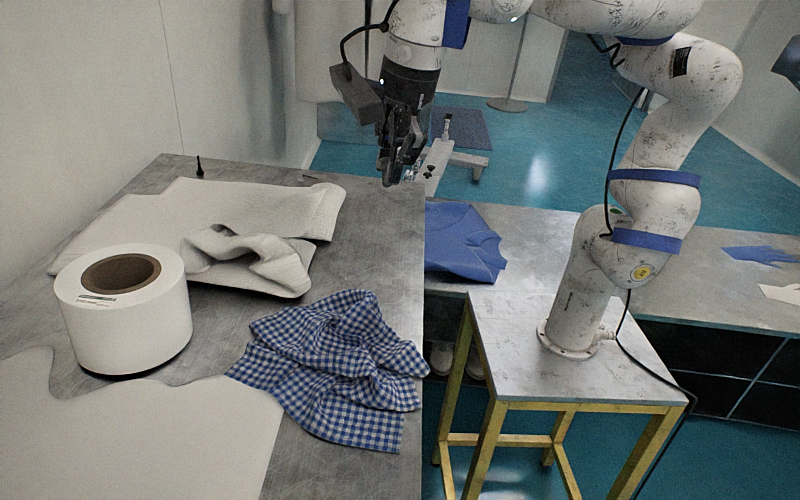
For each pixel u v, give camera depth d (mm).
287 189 1123
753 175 3707
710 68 696
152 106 1238
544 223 1911
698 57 701
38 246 904
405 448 619
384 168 709
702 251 1845
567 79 5567
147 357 666
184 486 555
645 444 1052
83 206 1014
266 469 580
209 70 1558
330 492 565
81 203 1006
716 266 1769
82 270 666
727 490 1587
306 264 887
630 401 961
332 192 1072
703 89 713
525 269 1645
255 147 2119
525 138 3945
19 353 688
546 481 1536
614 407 972
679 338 1763
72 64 943
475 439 1477
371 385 659
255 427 621
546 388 958
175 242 913
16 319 741
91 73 997
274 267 822
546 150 3774
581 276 947
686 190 766
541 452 1617
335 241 979
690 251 1838
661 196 770
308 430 623
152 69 1220
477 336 1089
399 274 909
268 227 960
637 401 962
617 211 902
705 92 717
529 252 1733
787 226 3080
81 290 632
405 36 586
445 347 1802
